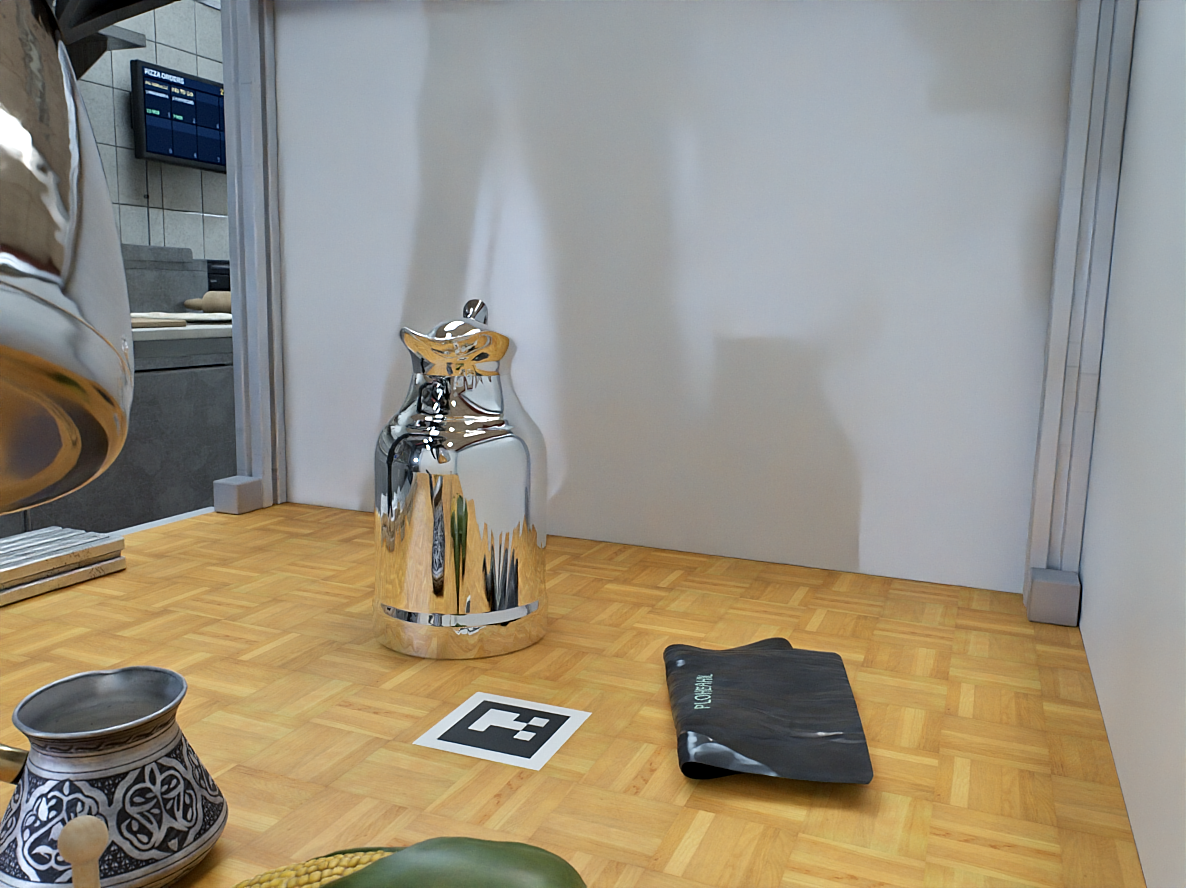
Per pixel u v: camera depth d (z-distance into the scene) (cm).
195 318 201.0
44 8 32.6
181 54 283.6
